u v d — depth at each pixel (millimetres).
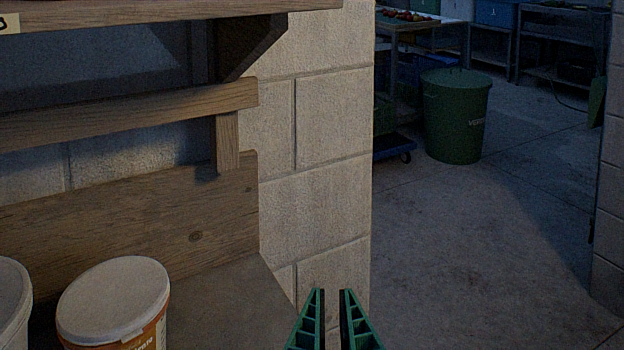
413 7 6011
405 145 2840
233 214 783
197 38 753
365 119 947
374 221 2309
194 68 758
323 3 500
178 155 758
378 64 3704
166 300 558
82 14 383
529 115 3762
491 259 2017
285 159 863
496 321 1679
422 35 3538
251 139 822
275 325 655
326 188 917
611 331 1629
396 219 2325
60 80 659
